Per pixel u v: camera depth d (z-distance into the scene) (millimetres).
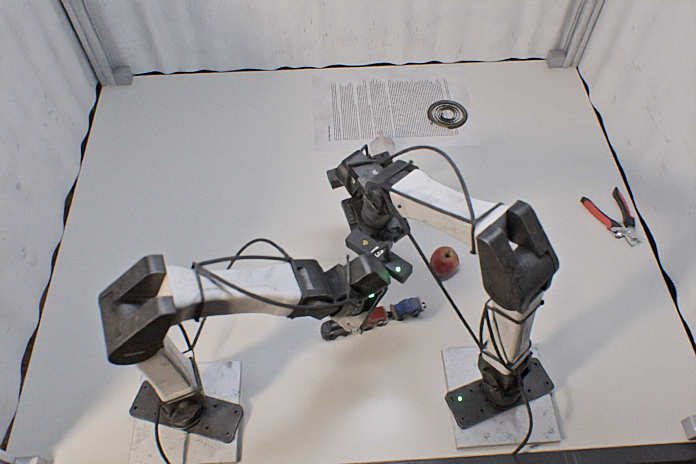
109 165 1417
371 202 929
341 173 990
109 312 734
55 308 1199
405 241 1295
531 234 770
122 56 1549
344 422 1070
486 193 1372
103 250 1279
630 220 1307
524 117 1513
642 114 1312
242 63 1600
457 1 1469
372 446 1046
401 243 1292
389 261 963
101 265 1257
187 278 737
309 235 1303
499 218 774
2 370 1052
